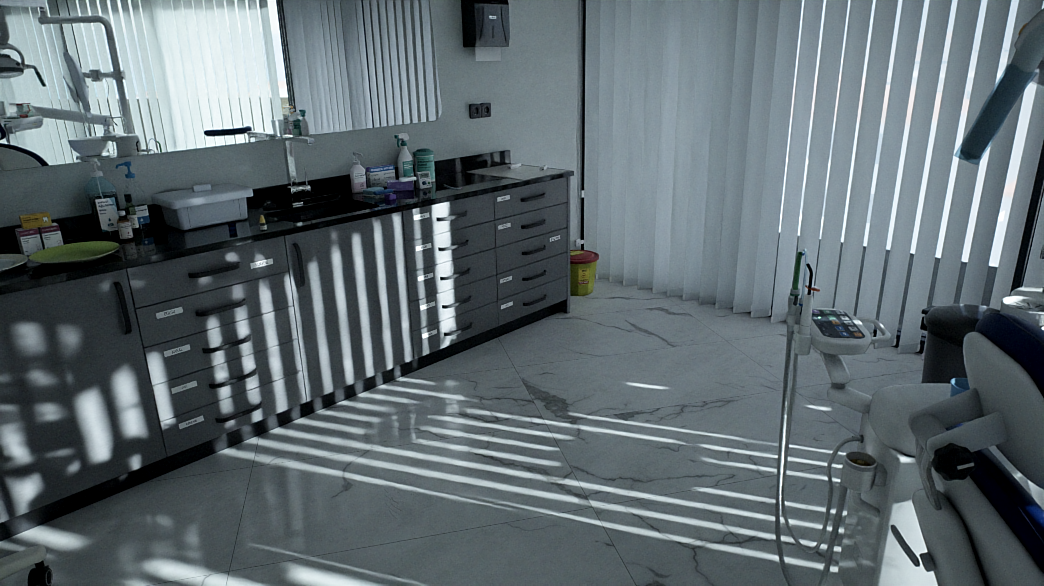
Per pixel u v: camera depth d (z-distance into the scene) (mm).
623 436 2879
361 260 3067
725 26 3778
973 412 862
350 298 3067
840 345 1751
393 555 2218
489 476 2624
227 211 2848
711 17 3843
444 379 3423
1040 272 3095
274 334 2833
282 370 2894
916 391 1637
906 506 1543
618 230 4640
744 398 3173
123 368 2433
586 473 2630
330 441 2888
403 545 2262
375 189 3363
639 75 4245
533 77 4312
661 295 4543
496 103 4131
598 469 2654
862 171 3484
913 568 1591
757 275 3985
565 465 2684
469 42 3809
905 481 1524
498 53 3965
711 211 4110
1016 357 771
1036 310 1408
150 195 2842
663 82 4087
